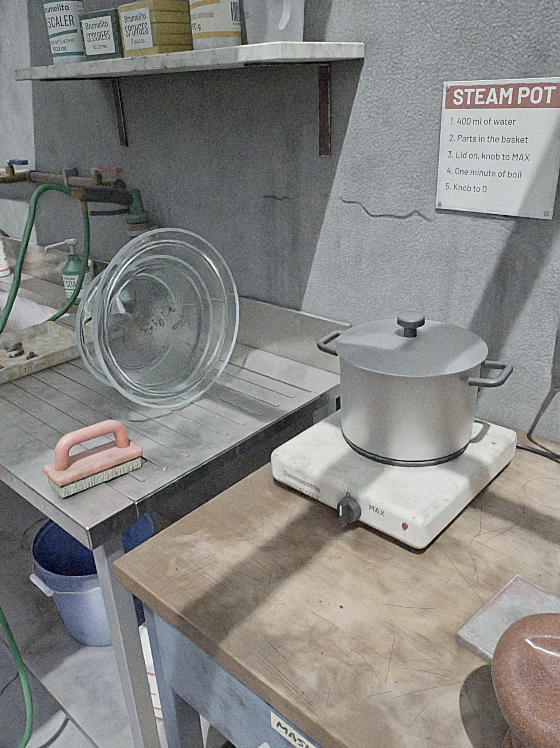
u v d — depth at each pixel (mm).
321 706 581
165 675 802
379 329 866
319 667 619
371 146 1021
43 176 1702
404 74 941
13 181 1736
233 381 1234
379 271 1095
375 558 756
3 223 2042
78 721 1303
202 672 720
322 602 696
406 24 913
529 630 463
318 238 1163
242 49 882
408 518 736
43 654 1463
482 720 561
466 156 915
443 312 1036
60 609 1445
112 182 1489
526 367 969
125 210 1411
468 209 941
